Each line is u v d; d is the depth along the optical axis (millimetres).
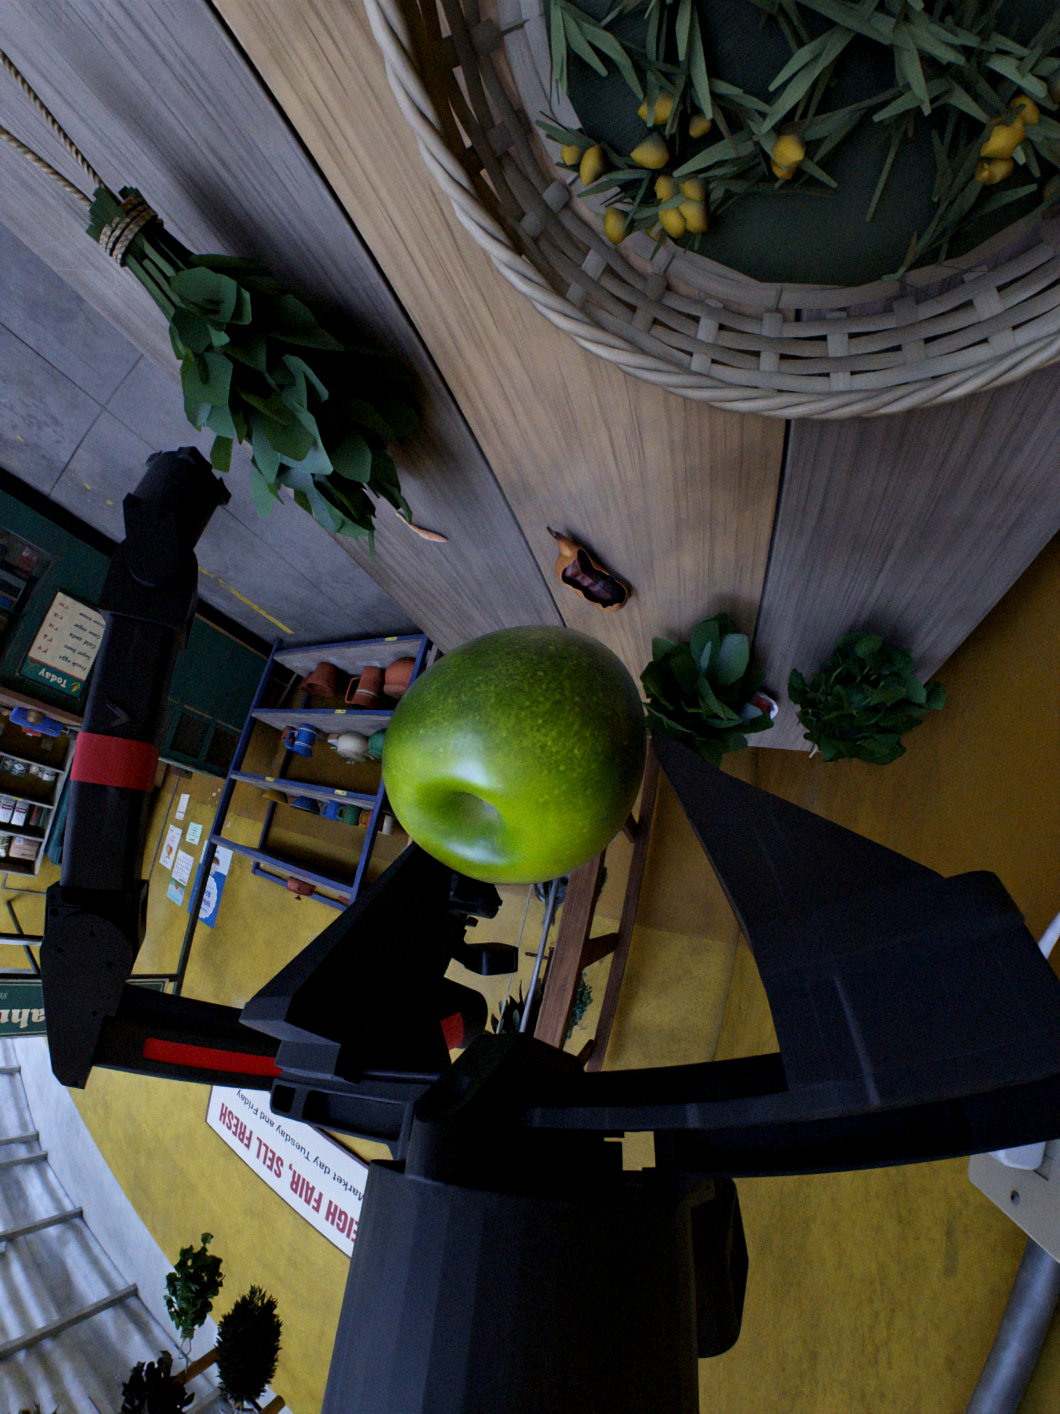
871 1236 213
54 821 2880
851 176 61
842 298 104
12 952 2747
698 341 133
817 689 312
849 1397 147
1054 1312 72
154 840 3308
